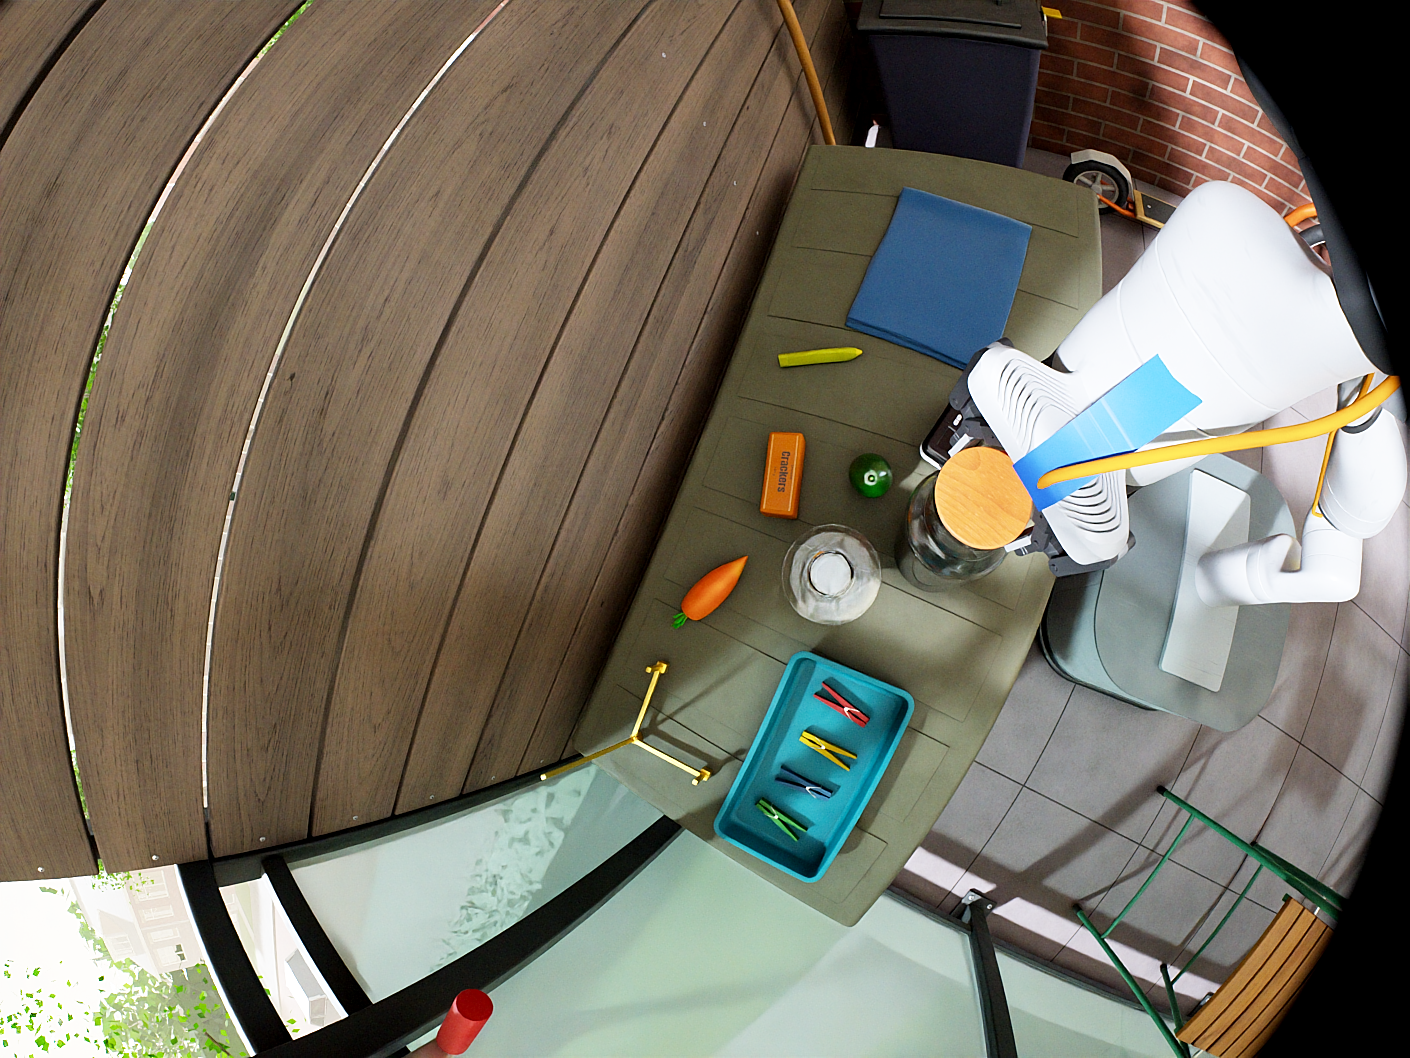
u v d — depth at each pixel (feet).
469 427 1.342
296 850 1.332
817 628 1.694
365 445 1.105
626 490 2.137
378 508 1.231
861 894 1.408
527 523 1.716
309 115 0.581
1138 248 1.578
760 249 2.213
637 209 1.432
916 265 1.494
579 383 1.621
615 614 2.533
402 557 1.340
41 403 0.446
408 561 1.363
